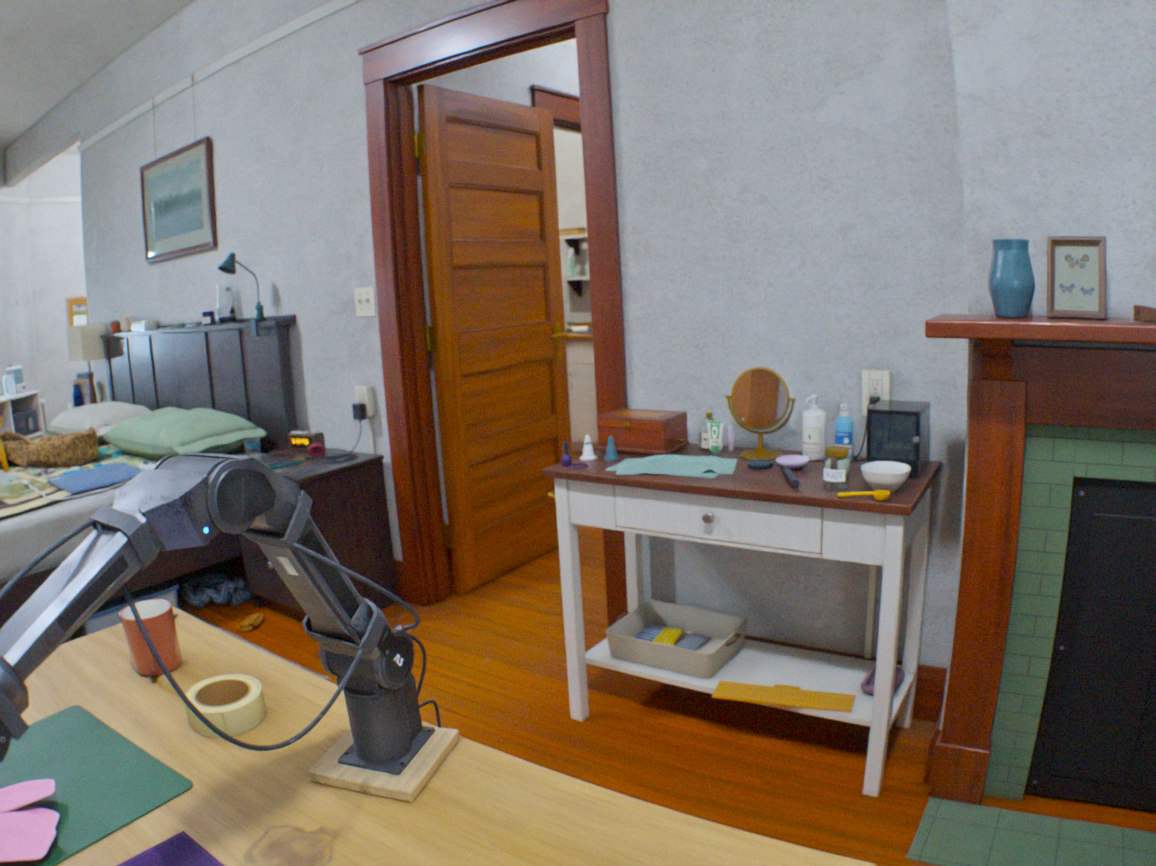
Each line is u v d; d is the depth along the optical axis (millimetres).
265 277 3362
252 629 2886
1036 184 1397
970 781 1612
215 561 2992
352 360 3104
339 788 762
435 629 2876
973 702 1598
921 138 1793
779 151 2008
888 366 1951
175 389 3851
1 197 5490
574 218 5956
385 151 2785
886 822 1613
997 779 1617
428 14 2590
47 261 6146
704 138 2119
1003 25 1360
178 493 530
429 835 688
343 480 2894
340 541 2891
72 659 1033
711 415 2154
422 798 748
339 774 766
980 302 1509
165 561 2797
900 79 1789
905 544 1696
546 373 3613
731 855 639
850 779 1802
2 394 5603
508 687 2421
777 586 2235
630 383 2397
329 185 3019
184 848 638
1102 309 1276
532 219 3464
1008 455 1487
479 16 2445
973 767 1604
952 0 1406
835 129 1911
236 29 3253
